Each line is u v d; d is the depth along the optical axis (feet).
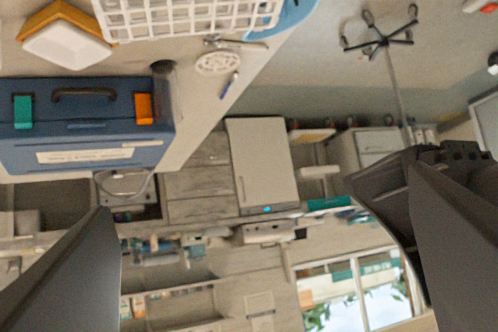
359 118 14.089
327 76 10.112
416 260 0.856
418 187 0.263
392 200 0.943
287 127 13.695
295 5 2.038
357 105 12.686
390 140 13.695
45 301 0.202
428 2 7.414
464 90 12.963
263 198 11.275
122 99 2.645
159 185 10.251
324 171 12.808
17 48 2.149
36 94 2.442
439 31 8.638
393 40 7.986
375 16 7.658
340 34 8.146
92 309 0.247
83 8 1.948
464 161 0.829
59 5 1.795
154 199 10.247
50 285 0.209
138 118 2.576
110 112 2.593
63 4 1.830
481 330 0.194
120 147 2.820
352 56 9.226
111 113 2.594
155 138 2.766
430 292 0.260
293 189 11.701
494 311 0.180
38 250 10.189
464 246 0.205
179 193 10.385
